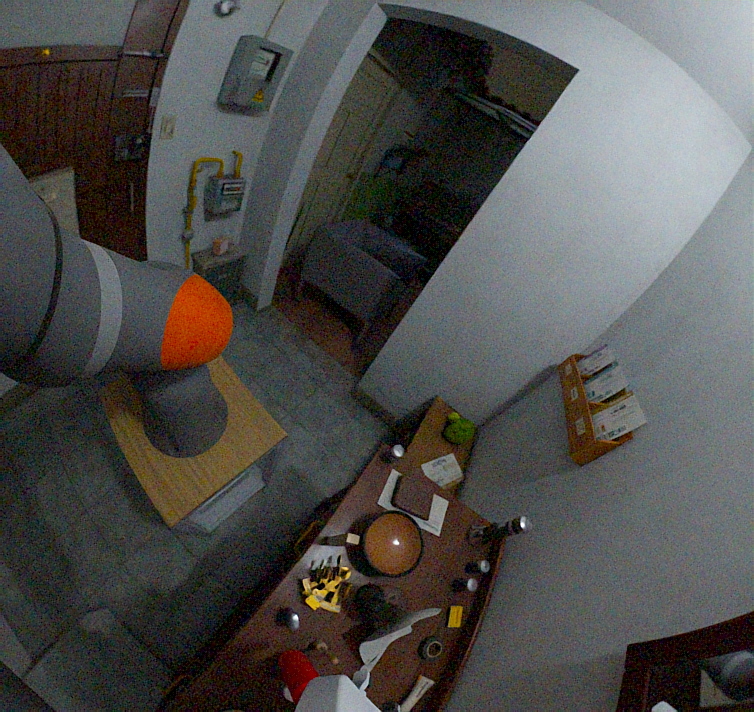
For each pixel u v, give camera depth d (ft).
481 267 3.231
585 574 1.022
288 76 2.704
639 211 1.839
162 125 1.909
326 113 3.149
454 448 3.883
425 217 9.876
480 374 4.008
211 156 3.040
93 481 2.162
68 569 1.131
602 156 1.769
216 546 2.726
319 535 1.494
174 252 3.826
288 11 1.488
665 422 1.204
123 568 1.734
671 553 0.603
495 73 7.662
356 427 5.257
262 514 3.379
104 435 2.651
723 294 0.963
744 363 0.649
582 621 0.756
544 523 1.718
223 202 3.604
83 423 2.490
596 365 2.440
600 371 2.348
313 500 3.910
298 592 1.179
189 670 1.060
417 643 1.164
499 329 3.518
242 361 4.938
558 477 1.983
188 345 0.907
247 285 5.728
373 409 5.586
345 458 4.695
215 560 2.585
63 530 1.411
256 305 5.859
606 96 1.294
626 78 0.987
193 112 2.137
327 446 4.687
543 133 1.986
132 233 2.776
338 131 4.968
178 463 1.585
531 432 2.951
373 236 6.688
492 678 0.795
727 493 0.474
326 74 2.526
